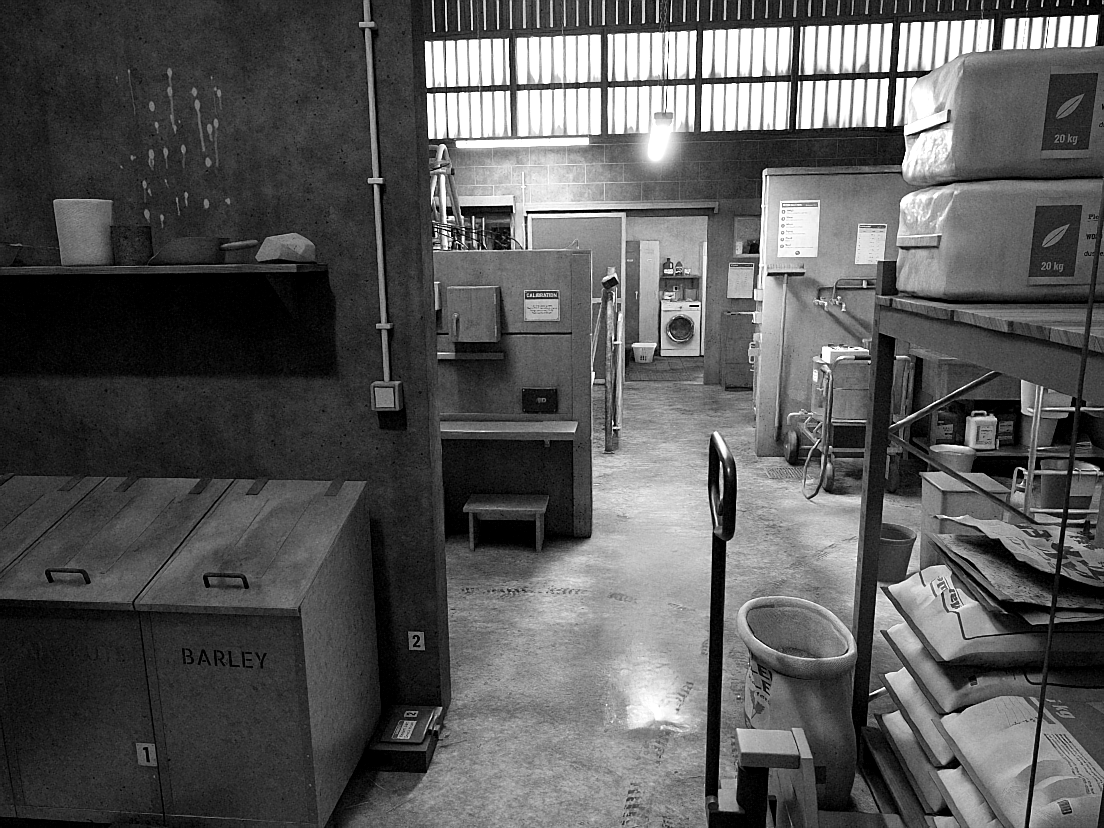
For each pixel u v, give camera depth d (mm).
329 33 2377
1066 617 1894
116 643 2118
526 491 4601
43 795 2242
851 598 3765
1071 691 1994
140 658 2117
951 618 2056
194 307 2591
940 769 2177
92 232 2383
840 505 5123
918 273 2058
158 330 2619
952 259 1875
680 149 9251
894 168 5799
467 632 3477
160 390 2661
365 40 2351
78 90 2486
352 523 2419
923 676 2173
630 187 9390
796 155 9136
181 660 2109
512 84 9368
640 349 12078
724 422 7613
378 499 2661
